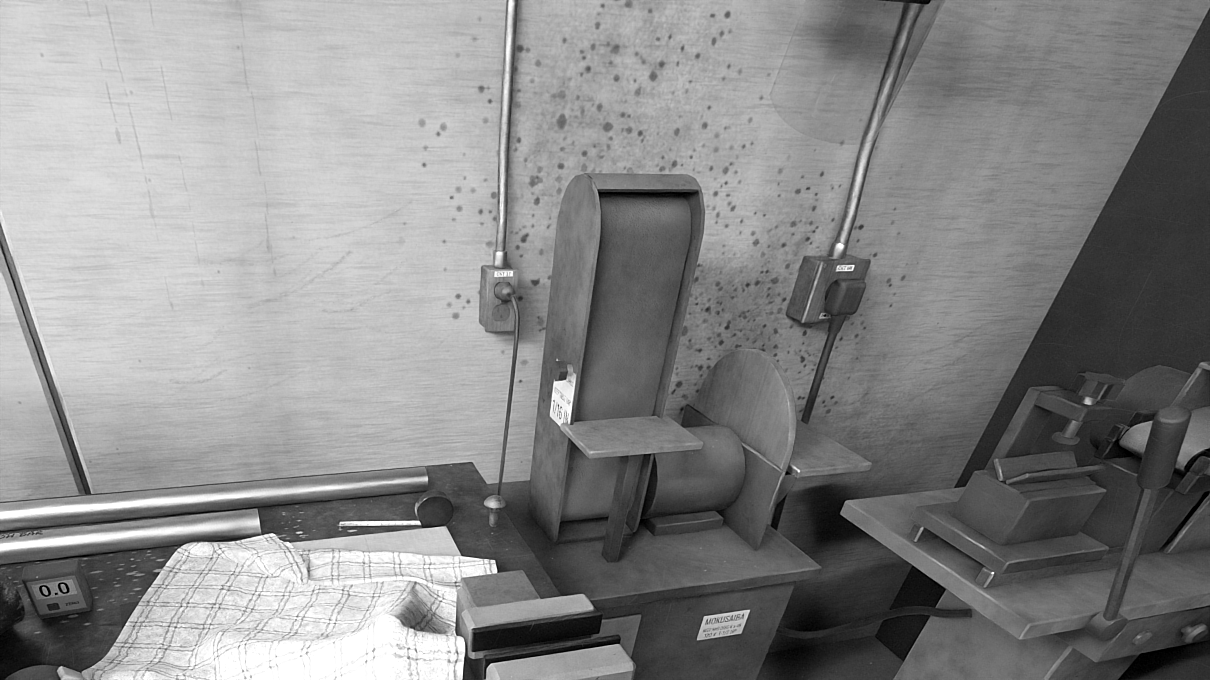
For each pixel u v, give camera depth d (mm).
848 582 2112
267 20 994
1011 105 1347
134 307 1171
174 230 1119
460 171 1173
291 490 1028
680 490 1299
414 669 611
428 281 1267
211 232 1134
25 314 1146
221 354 1252
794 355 1567
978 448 1881
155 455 1332
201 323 1212
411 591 824
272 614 814
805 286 1430
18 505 948
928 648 1523
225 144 1068
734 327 1485
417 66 1071
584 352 1110
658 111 1195
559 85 1134
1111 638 1107
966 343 1672
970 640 1426
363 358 1322
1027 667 1322
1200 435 1068
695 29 1136
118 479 1342
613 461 1253
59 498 967
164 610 820
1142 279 1484
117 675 682
